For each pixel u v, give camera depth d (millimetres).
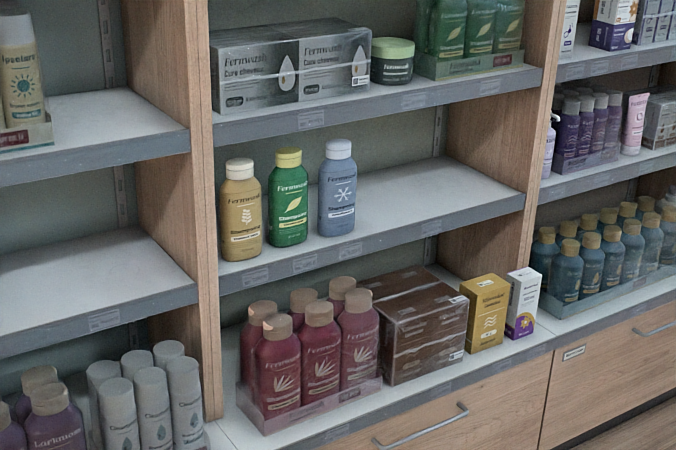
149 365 1413
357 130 1857
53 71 1440
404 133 1937
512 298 1817
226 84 1367
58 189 1526
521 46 1705
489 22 1621
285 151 1505
